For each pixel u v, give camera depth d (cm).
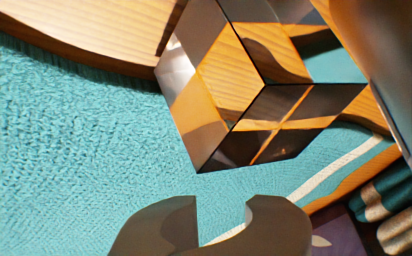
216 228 51.3
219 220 48.7
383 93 18.8
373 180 59.0
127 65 21.3
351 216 64.8
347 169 48.2
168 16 19.3
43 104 20.5
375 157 50.9
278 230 15.9
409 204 57.8
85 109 22.0
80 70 19.6
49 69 18.5
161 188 34.5
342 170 48.0
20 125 21.6
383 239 56.5
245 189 42.2
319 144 38.1
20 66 17.7
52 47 18.4
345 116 36.3
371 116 38.5
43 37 17.7
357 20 19.2
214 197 41.2
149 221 17.4
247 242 15.1
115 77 21.2
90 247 42.3
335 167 46.4
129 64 21.3
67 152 25.4
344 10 20.2
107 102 22.1
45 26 17.2
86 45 19.1
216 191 39.9
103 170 28.8
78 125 23.3
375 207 57.4
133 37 19.7
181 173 33.4
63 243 38.9
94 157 26.8
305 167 42.8
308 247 14.9
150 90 22.5
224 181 38.3
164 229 17.3
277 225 16.4
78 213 33.8
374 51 18.5
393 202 55.9
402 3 16.5
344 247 62.5
